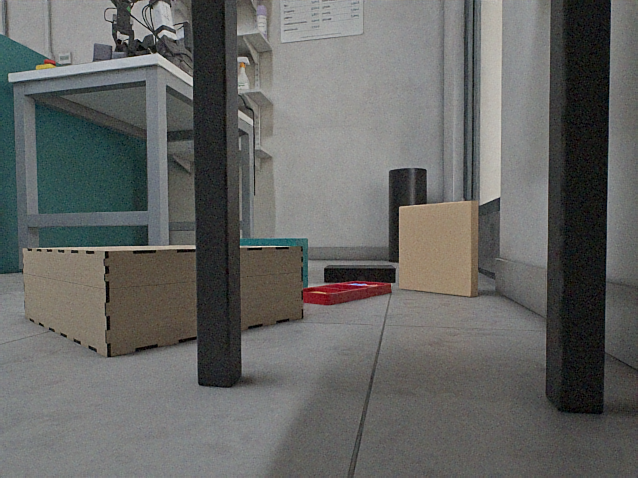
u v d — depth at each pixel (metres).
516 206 0.845
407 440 0.259
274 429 0.276
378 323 0.618
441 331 0.562
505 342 0.501
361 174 2.478
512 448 0.249
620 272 0.440
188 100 1.647
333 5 2.471
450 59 2.023
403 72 2.406
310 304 0.803
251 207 2.212
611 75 0.459
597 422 0.283
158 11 1.638
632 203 0.417
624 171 0.432
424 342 0.503
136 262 0.469
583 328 0.294
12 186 1.666
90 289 0.476
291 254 0.642
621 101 0.438
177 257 0.505
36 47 2.913
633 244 0.416
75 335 0.515
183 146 2.710
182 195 2.725
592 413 0.296
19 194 1.594
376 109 2.446
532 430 0.272
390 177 2.212
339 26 2.469
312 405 0.315
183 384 0.363
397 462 0.234
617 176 0.447
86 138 2.054
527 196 0.770
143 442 0.259
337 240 2.523
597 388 0.294
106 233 2.194
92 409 0.311
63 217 1.547
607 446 0.250
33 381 0.374
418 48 2.384
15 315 0.708
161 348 0.484
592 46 0.286
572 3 0.288
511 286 0.844
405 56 2.400
